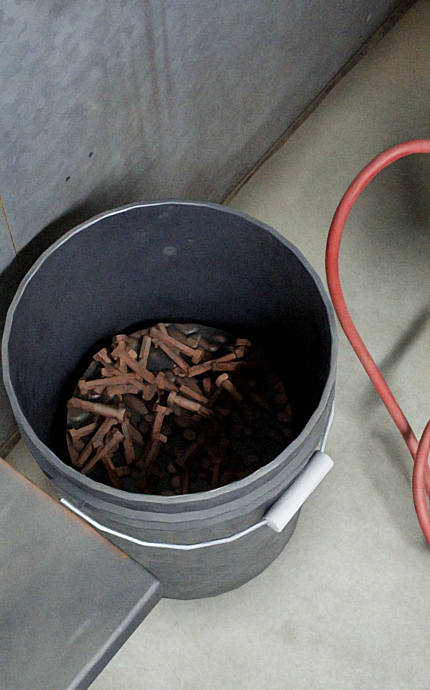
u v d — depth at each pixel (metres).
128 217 1.414
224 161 1.742
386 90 1.888
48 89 1.305
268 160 1.848
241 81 1.649
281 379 1.604
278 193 1.828
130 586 0.607
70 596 0.606
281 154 1.851
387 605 1.608
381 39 1.921
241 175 1.814
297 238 1.800
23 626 0.601
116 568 0.610
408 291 1.767
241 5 1.535
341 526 1.646
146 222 1.429
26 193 1.383
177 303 1.567
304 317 1.442
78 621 0.601
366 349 1.577
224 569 1.527
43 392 1.501
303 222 1.810
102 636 0.599
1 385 1.586
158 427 1.493
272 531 1.505
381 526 1.645
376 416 1.701
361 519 1.649
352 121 1.870
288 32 1.679
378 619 1.601
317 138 1.860
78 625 0.601
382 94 1.886
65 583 0.608
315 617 1.604
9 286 1.465
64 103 1.343
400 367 1.726
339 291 1.520
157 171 1.601
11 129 1.292
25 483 0.627
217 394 1.495
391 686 1.571
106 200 1.537
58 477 1.341
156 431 1.492
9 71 1.234
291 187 1.831
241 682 1.576
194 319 1.594
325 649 1.589
